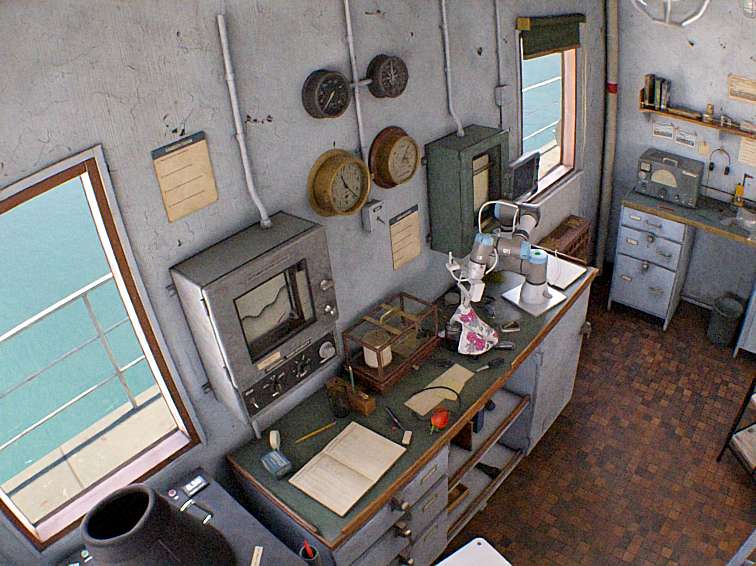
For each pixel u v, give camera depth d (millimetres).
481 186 2060
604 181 3465
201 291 1178
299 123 1440
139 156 1116
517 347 1939
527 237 1857
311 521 1389
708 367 2857
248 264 1239
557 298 2153
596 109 3108
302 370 1491
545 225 2922
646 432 2539
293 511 1403
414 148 1763
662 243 2958
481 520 2267
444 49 1801
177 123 1162
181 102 1149
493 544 2144
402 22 1600
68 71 910
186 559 1052
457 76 1908
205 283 1185
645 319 3332
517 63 2193
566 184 2943
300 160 1488
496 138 1915
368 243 1825
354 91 1540
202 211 1298
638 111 3106
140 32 1002
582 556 2000
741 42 2333
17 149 882
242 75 1248
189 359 1404
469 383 1809
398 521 1593
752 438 2129
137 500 1141
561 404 2596
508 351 1926
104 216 1089
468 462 1961
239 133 1284
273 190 1450
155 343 1297
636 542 1992
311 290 1413
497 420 2174
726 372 2786
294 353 1472
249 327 1371
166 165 1175
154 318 1271
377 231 1841
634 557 1928
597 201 3577
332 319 1514
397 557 1715
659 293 3123
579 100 2854
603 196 3526
